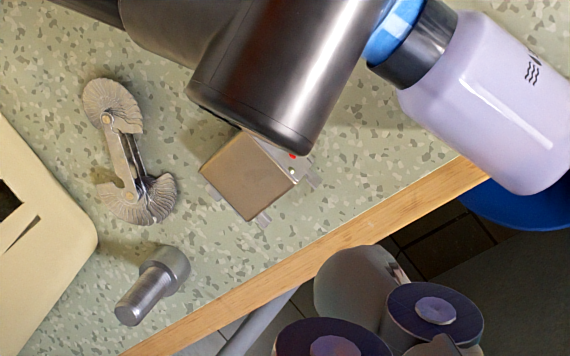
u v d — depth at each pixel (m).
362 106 0.605
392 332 0.163
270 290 0.701
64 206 0.712
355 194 0.636
